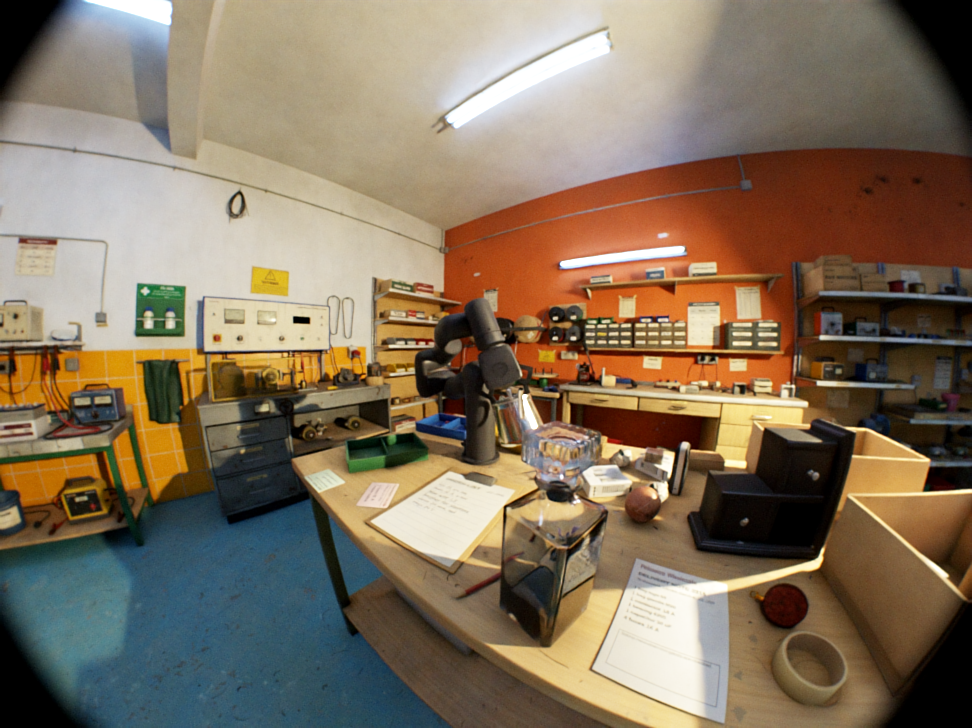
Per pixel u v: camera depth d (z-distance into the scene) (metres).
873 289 0.772
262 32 0.650
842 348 1.095
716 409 1.377
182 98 0.703
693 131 1.365
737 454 1.280
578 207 2.408
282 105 1.176
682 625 0.199
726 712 0.086
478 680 0.493
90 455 0.768
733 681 0.112
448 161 2.066
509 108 1.456
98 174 0.662
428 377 0.958
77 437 0.549
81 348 0.757
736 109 1.036
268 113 1.203
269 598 0.781
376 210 2.665
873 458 0.213
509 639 0.223
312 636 0.666
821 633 0.104
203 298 1.338
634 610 0.239
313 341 2.064
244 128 1.258
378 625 0.658
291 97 1.135
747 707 0.081
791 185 1.213
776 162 1.248
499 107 1.450
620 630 0.215
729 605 0.203
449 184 2.440
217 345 1.441
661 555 0.328
